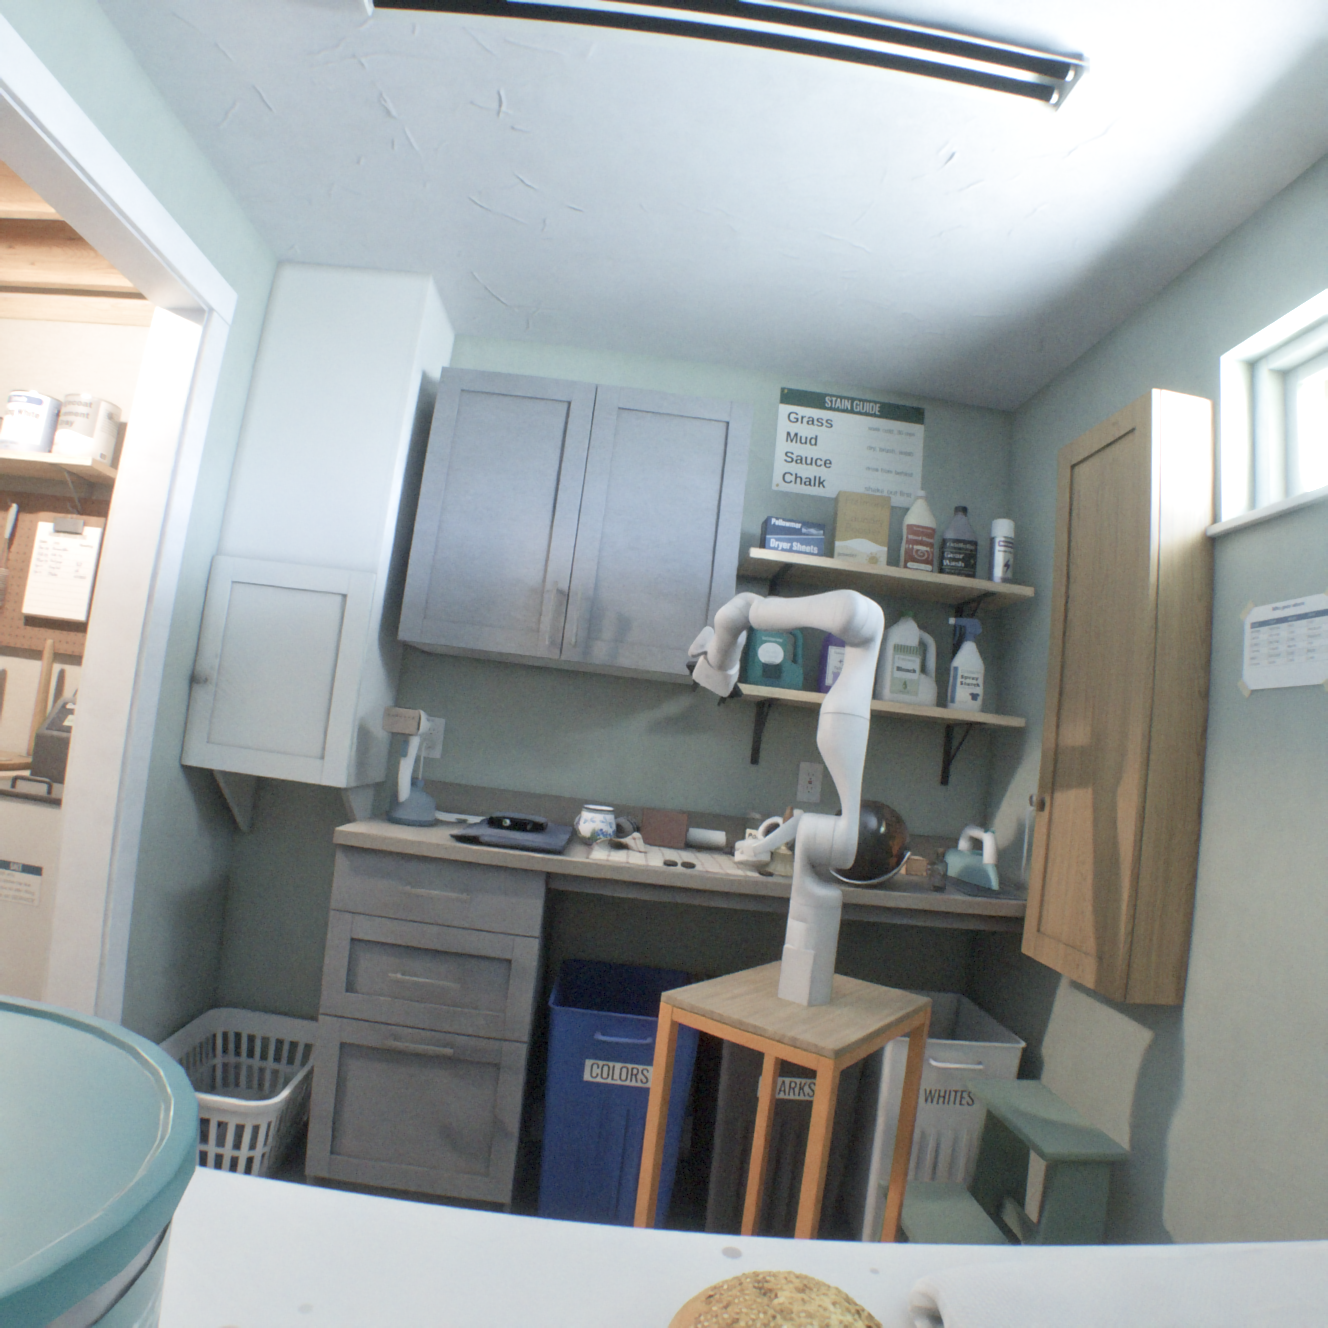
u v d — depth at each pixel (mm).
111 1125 162
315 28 1311
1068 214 1585
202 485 1938
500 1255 292
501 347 2508
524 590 2141
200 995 2192
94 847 1706
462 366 2497
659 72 1367
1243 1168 1227
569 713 2420
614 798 2405
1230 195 1432
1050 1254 322
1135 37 1134
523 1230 311
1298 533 1314
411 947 1827
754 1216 1654
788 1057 1253
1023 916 1869
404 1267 276
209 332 1826
